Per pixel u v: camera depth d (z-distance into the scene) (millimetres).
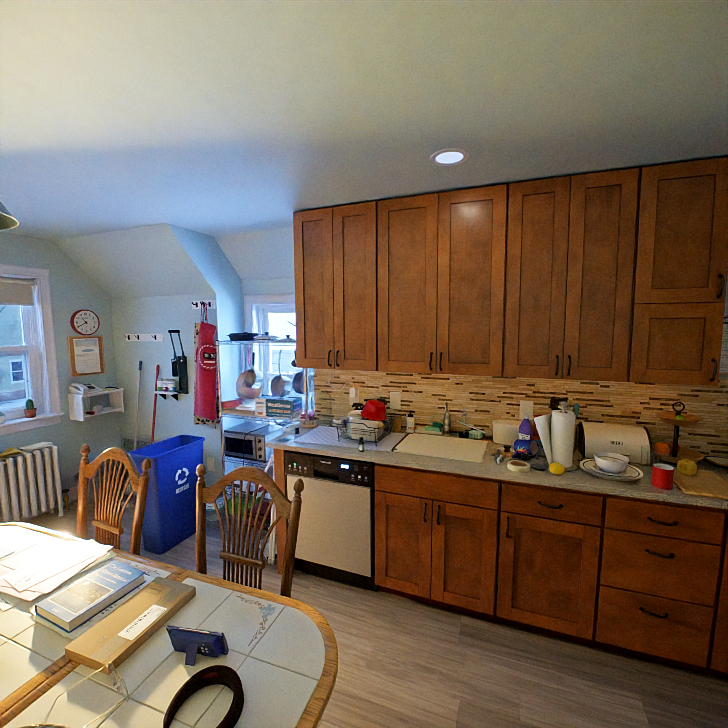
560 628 1847
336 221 2401
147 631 1056
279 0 871
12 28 931
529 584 1891
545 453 1905
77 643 1005
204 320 3361
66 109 1299
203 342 3184
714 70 1105
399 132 1495
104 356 3766
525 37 989
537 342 2040
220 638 987
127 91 1207
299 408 3102
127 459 1691
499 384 2430
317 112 1349
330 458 2243
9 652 1005
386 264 2306
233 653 1015
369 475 2155
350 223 2375
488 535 1938
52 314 3298
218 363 3224
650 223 1793
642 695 1624
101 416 3756
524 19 929
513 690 1664
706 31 954
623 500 1692
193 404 3509
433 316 2229
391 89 1217
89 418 3646
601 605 1767
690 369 1796
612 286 1884
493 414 2462
